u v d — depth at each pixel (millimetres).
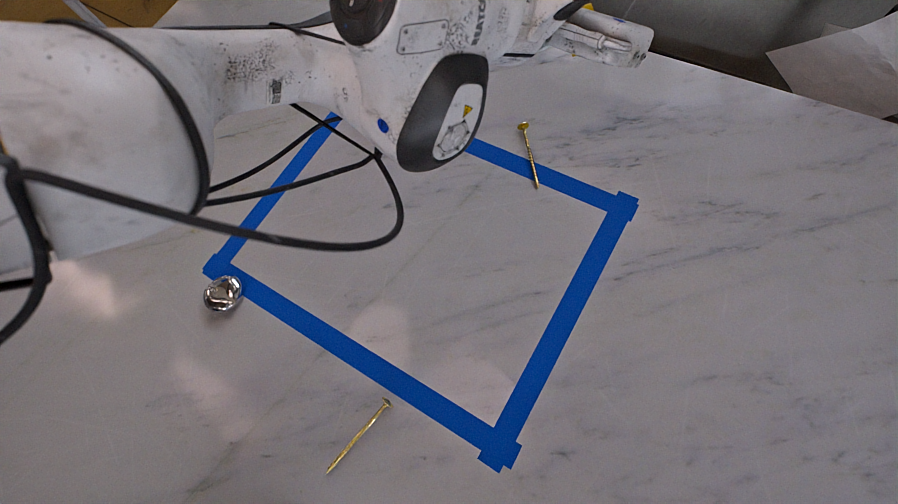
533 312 626
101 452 637
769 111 696
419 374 615
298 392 630
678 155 689
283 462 595
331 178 768
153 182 195
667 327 592
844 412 526
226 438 619
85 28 193
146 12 2449
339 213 737
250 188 784
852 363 545
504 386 593
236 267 725
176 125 200
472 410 587
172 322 702
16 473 643
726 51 835
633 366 579
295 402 625
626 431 551
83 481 624
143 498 603
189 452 619
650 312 603
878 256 589
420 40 271
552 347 603
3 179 150
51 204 169
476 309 640
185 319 701
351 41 272
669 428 546
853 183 632
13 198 153
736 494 510
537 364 597
